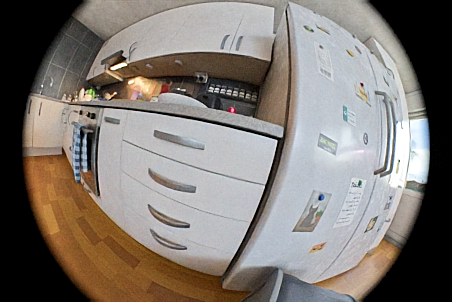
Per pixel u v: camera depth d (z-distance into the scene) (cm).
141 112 30.5
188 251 30.0
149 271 25.8
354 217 19.3
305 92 21.4
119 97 99.9
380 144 17.5
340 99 20.1
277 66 40.7
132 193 31.6
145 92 94.9
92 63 73.2
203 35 54.5
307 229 21.5
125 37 64.2
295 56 21.8
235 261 30.0
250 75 73.0
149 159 30.3
